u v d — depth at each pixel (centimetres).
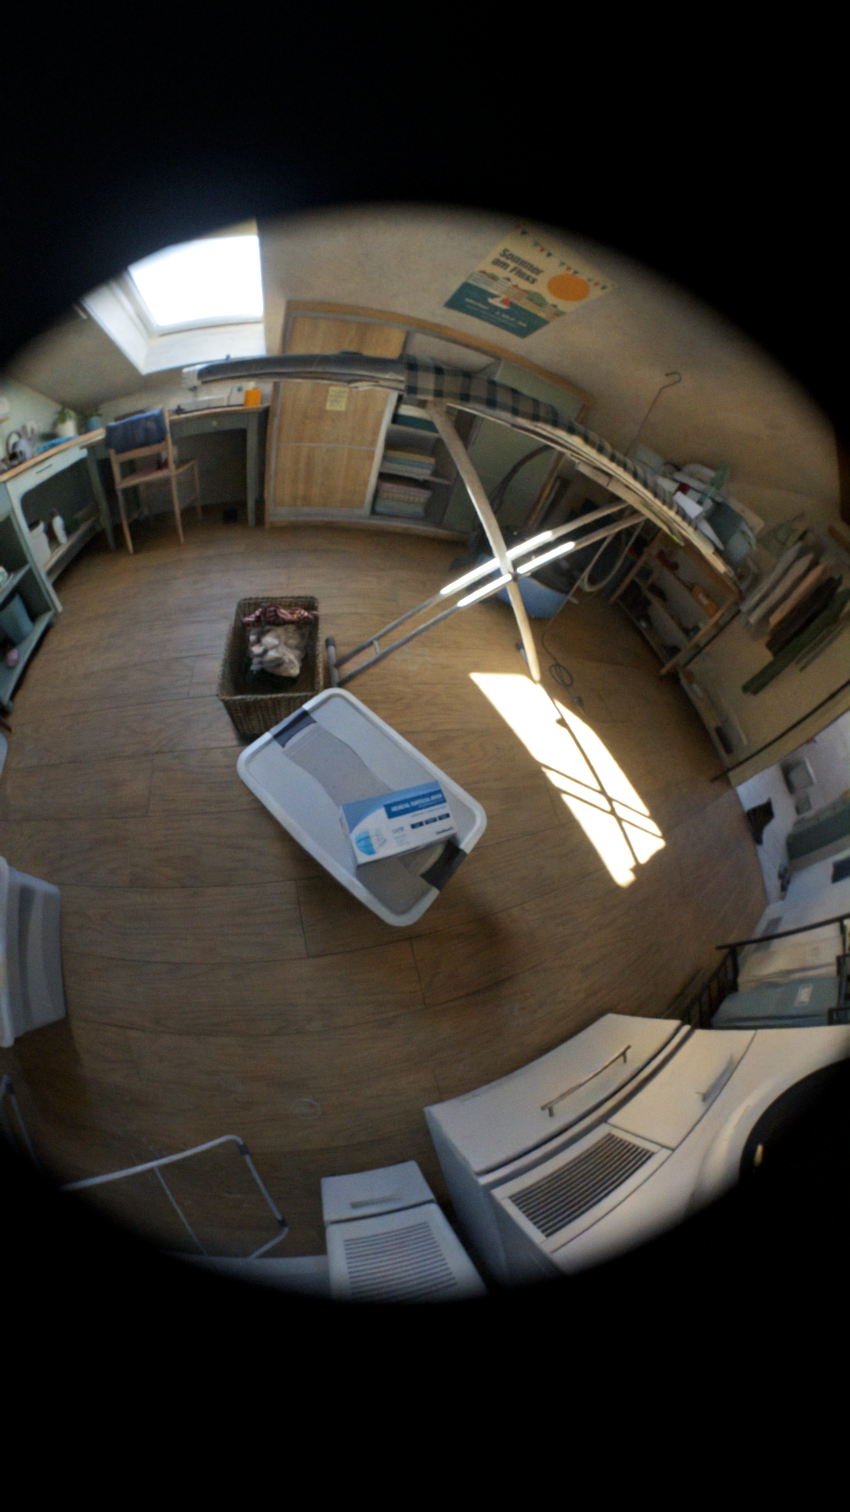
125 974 47.5
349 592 128.1
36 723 67.4
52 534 79.1
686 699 170.9
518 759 103.8
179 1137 26.3
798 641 64.4
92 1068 28.2
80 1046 30.4
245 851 71.9
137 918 55.8
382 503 159.0
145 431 64.1
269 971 59.5
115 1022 39.4
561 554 65.1
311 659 102.2
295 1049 50.8
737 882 102.9
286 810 55.8
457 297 33.7
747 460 50.1
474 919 75.7
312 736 64.4
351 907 71.5
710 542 42.2
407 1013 60.9
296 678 87.5
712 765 143.0
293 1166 30.1
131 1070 33.5
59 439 42.5
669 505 33.7
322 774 61.2
